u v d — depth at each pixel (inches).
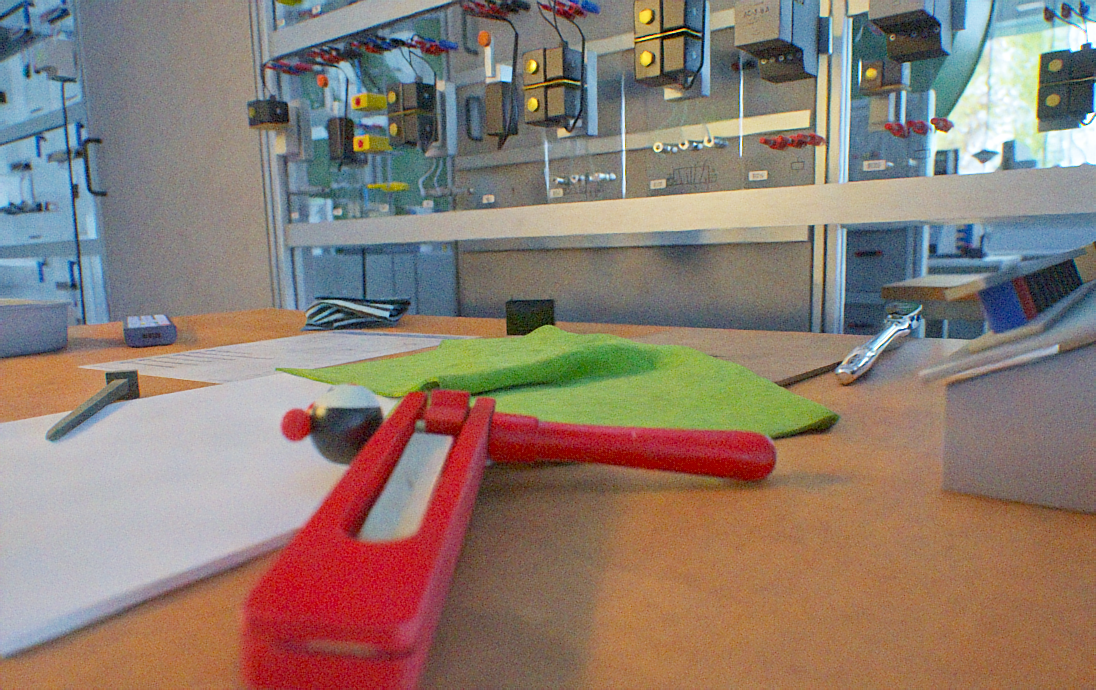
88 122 71.01
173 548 8.88
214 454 13.06
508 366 17.12
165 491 11.07
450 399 11.25
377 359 25.39
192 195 60.61
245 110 54.46
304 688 5.95
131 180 66.78
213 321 42.44
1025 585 7.69
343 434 10.85
